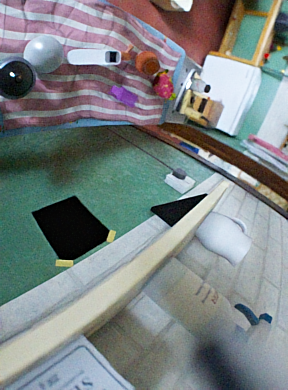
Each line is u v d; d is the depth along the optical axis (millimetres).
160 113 658
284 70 1595
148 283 185
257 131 2270
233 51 1971
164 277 182
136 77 455
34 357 61
